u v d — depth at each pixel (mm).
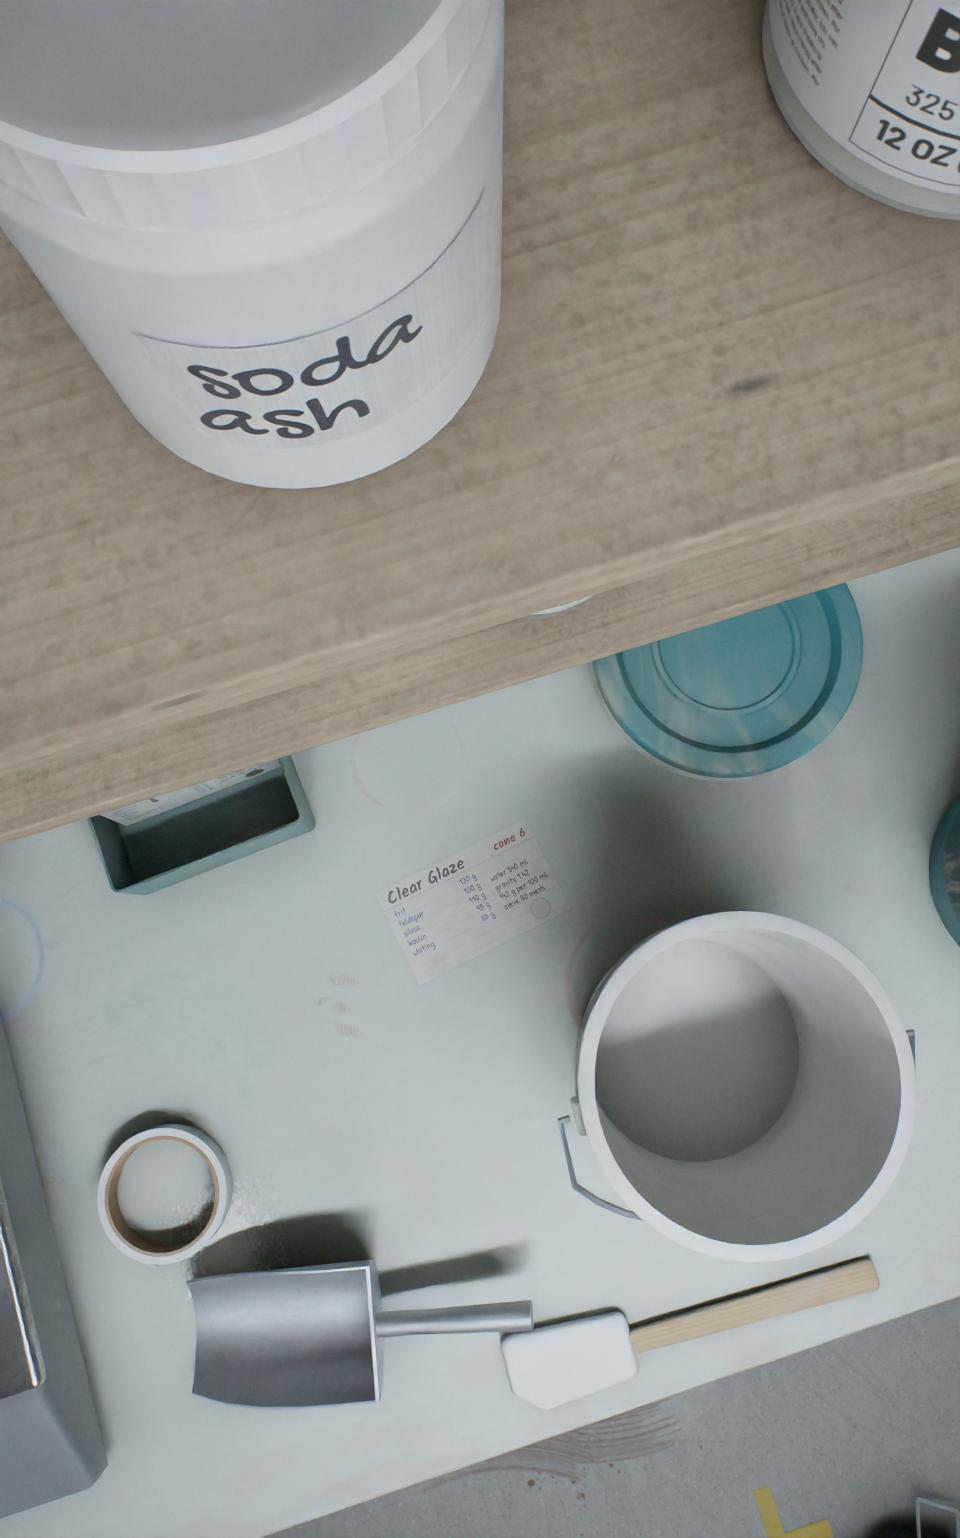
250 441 214
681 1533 1572
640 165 253
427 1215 787
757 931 659
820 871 825
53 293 187
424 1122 797
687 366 245
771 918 635
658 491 241
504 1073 802
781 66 244
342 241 161
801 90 240
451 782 836
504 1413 766
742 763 803
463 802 834
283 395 196
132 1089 801
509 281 249
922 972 813
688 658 824
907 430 243
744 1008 800
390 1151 794
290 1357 764
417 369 207
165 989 812
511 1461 1588
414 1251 783
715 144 254
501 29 167
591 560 238
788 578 508
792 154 254
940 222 251
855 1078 687
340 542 239
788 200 252
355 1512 1577
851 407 244
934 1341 1612
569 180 253
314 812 833
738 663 824
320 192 152
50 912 821
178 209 148
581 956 815
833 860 826
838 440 243
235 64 141
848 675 813
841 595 823
